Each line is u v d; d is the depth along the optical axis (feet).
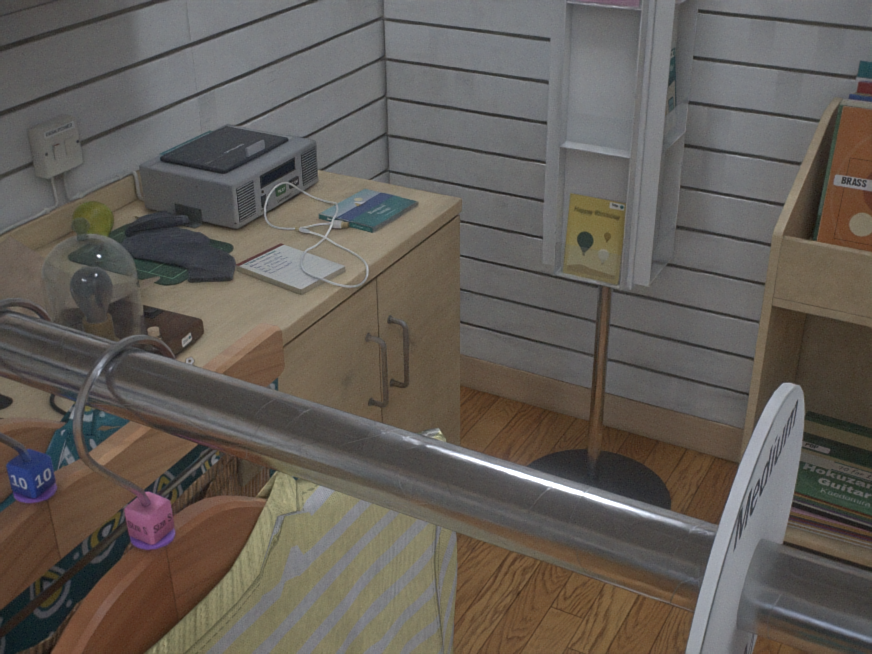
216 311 5.640
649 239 7.322
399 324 6.401
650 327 9.088
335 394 6.081
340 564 1.833
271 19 7.814
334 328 5.912
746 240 8.403
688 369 9.085
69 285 5.859
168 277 5.964
